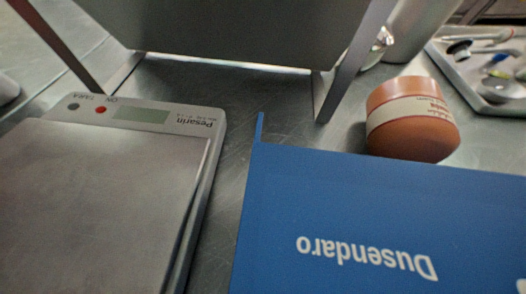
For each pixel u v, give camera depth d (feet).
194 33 1.079
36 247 0.510
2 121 0.952
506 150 1.002
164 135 0.735
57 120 0.799
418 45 1.329
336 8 0.819
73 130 0.726
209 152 0.747
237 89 1.177
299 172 0.353
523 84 1.323
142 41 1.218
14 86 1.027
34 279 0.474
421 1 1.142
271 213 0.307
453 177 0.365
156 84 1.163
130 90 1.119
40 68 1.181
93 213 0.560
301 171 0.355
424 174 0.366
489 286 0.270
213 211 0.745
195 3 0.877
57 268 0.486
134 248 0.514
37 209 0.562
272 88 1.200
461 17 5.076
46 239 0.520
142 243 0.522
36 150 0.670
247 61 1.299
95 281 0.473
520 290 0.271
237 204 0.765
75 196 0.586
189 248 0.580
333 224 0.302
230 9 0.885
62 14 1.576
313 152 0.381
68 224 0.542
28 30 1.404
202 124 0.827
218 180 0.821
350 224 0.303
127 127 0.797
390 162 0.377
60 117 0.808
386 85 0.889
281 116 1.062
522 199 0.348
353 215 0.312
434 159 0.751
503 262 0.288
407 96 0.777
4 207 0.563
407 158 0.788
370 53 1.144
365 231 0.299
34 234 0.526
